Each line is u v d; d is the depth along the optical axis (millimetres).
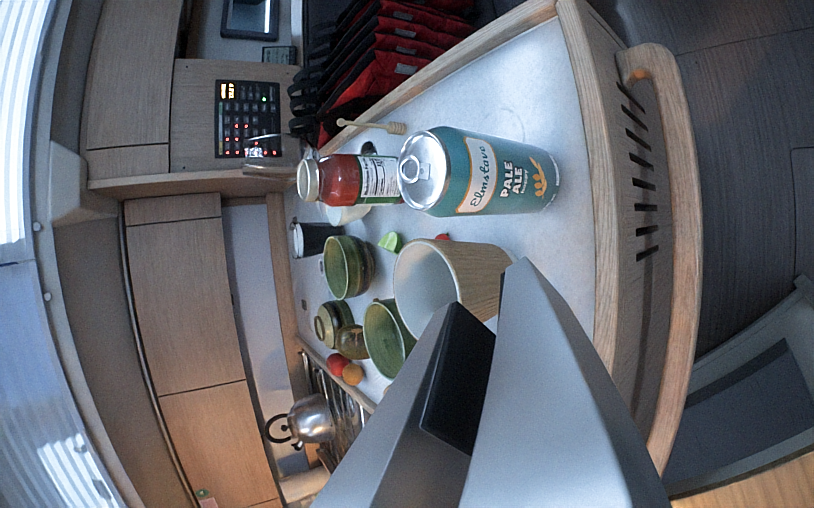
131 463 639
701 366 602
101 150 610
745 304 562
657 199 305
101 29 570
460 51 312
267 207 1148
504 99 298
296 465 1312
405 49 567
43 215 464
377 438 50
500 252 305
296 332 1219
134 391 778
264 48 967
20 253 416
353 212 540
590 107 206
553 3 207
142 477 667
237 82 808
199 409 946
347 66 548
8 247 389
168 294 901
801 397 287
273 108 870
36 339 436
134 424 727
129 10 585
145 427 783
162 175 701
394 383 63
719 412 478
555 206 270
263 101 856
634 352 262
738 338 511
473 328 70
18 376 387
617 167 208
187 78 731
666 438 223
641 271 259
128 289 854
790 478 114
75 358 520
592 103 204
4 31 275
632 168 242
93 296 657
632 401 283
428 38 617
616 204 206
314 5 858
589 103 206
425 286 342
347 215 535
